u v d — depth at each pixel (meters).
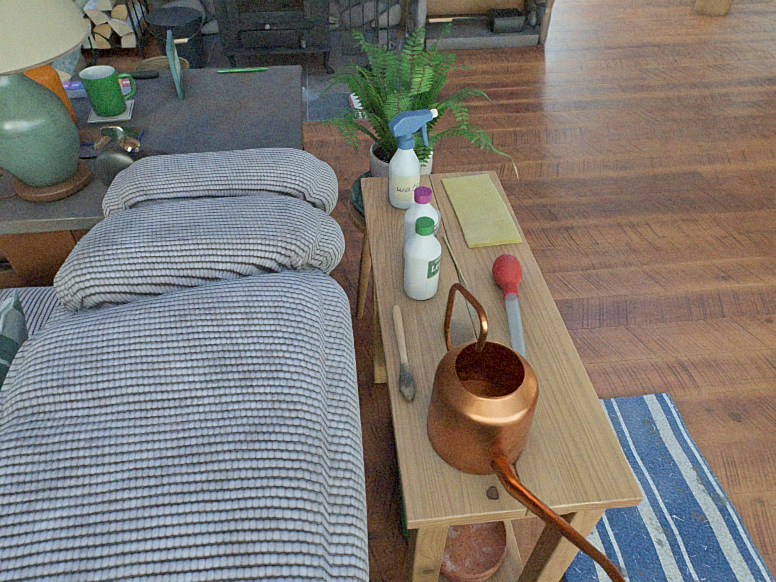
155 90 1.497
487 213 1.139
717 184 2.463
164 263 0.644
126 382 0.520
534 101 3.032
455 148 2.679
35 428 0.491
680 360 1.760
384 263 1.034
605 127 2.828
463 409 0.661
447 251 1.059
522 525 1.386
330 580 0.442
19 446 0.478
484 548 1.115
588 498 0.713
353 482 0.515
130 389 0.516
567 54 3.489
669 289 1.989
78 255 0.656
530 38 3.544
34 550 0.418
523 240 1.084
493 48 3.557
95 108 1.358
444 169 2.547
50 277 1.207
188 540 0.421
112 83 1.330
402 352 0.863
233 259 0.658
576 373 0.855
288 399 0.520
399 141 1.062
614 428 1.576
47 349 0.557
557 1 4.196
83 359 0.540
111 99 1.346
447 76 3.258
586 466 0.745
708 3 3.936
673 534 1.367
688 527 1.380
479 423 0.656
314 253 0.738
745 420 1.606
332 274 2.038
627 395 1.664
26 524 0.433
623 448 1.532
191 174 0.828
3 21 0.857
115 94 1.348
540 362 0.869
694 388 1.684
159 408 0.504
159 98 1.464
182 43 3.113
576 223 2.261
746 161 2.598
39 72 1.257
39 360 0.548
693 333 1.841
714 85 3.172
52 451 0.474
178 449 0.473
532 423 0.791
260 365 0.541
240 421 0.496
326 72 3.278
